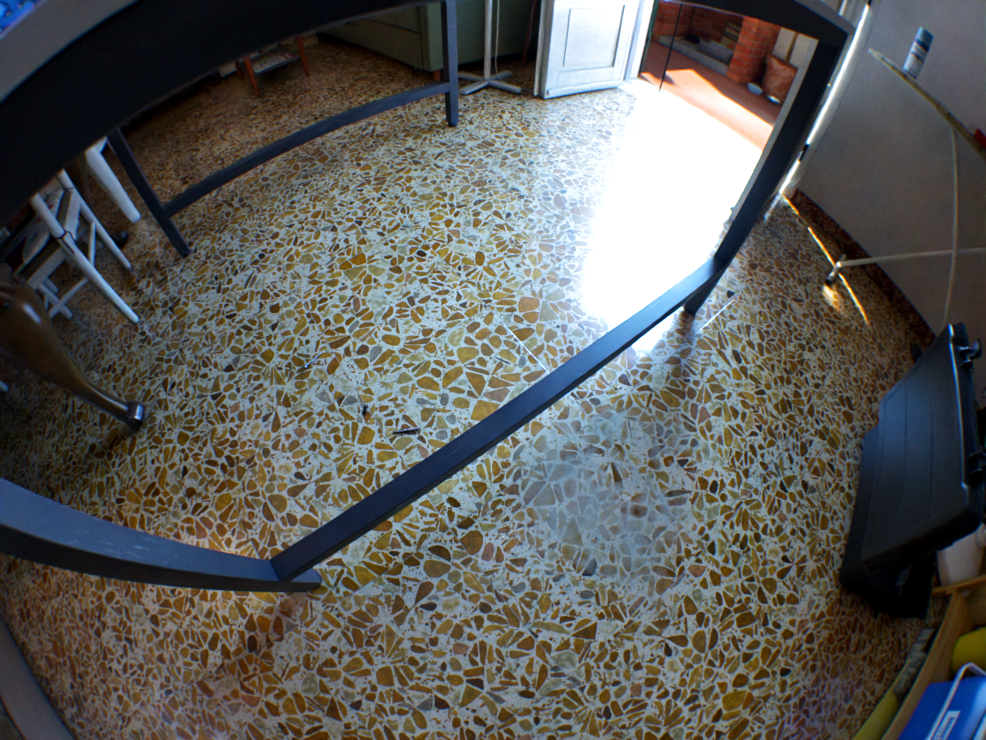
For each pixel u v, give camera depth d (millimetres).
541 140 1478
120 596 675
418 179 1339
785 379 973
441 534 805
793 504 807
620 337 765
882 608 587
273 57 1910
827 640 627
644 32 1650
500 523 816
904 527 473
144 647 623
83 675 535
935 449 453
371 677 659
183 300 1103
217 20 78
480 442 668
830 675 577
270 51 1987
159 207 989
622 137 1525
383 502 620
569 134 1512
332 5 98
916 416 564
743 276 1152
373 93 1739
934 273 894
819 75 402
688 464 868
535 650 692
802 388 960
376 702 634
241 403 937
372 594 743
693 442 893
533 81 1800
